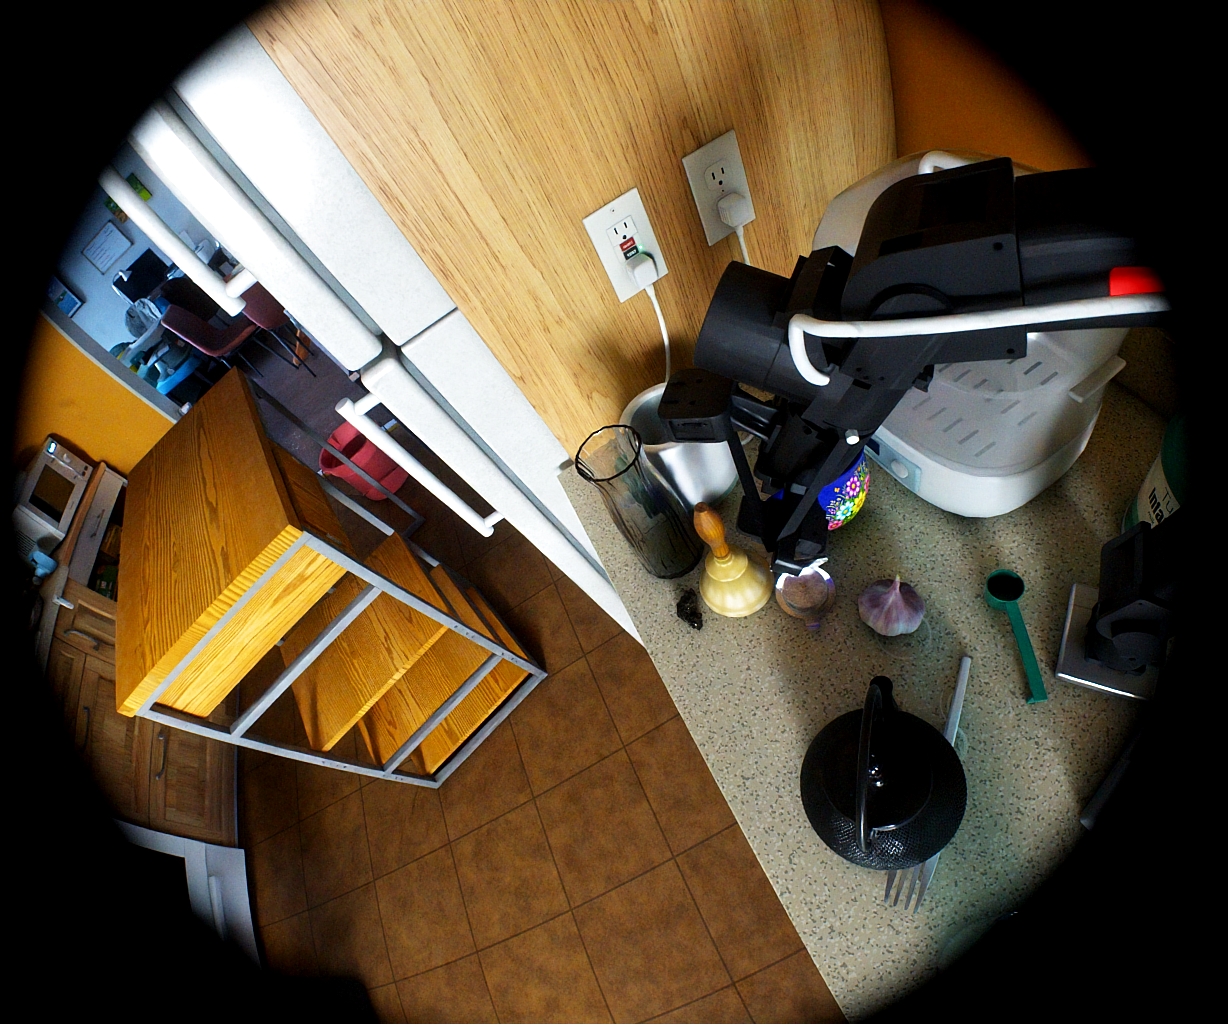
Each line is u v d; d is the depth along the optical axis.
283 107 0.395
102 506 2.101
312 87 0.379
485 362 0.639
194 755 1.717
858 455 0.529
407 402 0.633
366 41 0.372
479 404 0.674
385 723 1.448
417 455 2.591
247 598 0.902
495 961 1.195
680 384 0.350
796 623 0.519
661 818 1.261
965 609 0.459
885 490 0.559
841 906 0.372
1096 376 0.346
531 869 1.304
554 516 0.891
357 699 1.255
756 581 0.538
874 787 0.352
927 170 0.382
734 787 0.458
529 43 0.419
